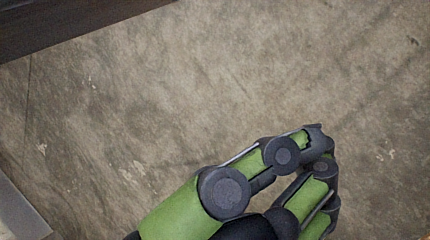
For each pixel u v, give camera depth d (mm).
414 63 998
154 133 1717
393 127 1095
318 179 225
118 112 1808
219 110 1444
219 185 200
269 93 1288
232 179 202
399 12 972
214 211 199
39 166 2530
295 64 1192
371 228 1268
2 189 2837
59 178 2432
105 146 1985
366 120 1132
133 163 1902
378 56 1043
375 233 1266
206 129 1522
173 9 1381
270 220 205
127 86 1696
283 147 213
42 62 2014
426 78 996
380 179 1181
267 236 199
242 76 1324
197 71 1431
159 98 1608
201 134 1549
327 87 1162
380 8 993
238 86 1350
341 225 1332
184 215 193
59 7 362
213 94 1430
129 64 1631
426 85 1003
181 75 1485
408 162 1110
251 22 1222
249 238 196
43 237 2753
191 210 194
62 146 2246
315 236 234
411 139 1079
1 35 335
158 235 190
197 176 207
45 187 2606
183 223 191
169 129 1648
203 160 1603
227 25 1278
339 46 1092
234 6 1235
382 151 1142
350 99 1135
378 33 1020
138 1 421
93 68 1785
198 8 1317
